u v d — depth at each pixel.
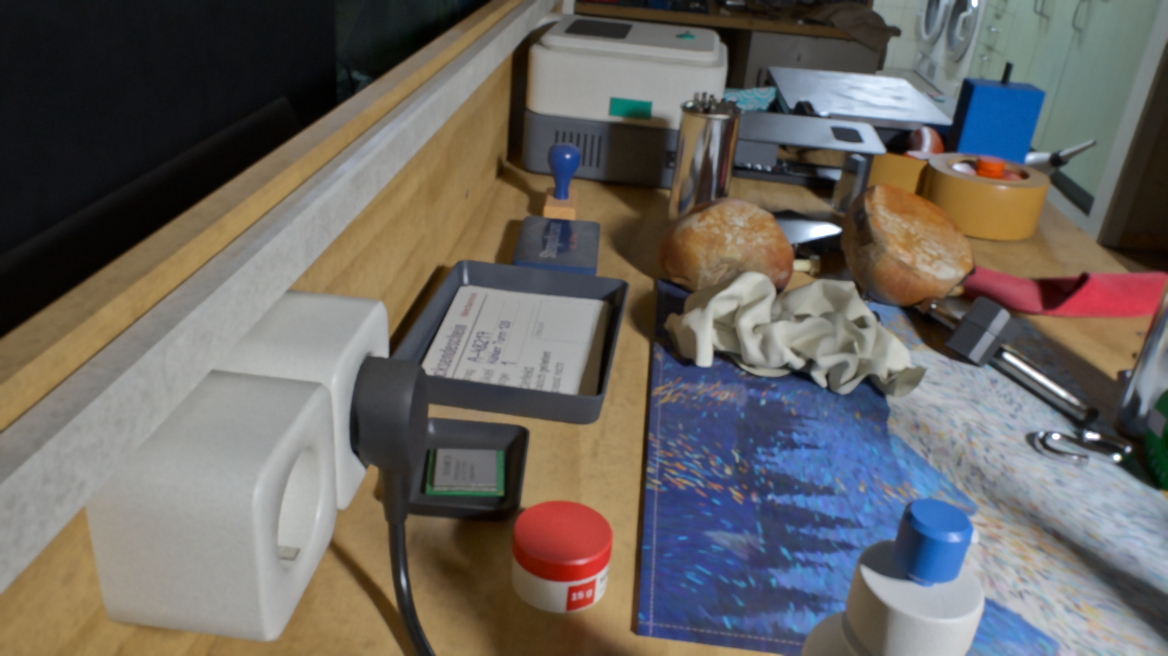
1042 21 4.480
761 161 0.924
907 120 1.107
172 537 0.265
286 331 0.334
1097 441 0.547
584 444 0.512
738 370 0.596
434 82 0.589
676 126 0.889
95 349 0.260
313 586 0.398
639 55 0.873
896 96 1.228
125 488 0.260
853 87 1.260
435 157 0.648
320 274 0.439
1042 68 4.416
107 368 0.251
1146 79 3.323
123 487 0.260
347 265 0.478
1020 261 0.826
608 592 0.409
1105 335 0.698
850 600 0.248
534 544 0.391
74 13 0.554
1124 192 3.447
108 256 0.592
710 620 0.394
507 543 0.433
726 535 0.446
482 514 0.439
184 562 0.269
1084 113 3.915
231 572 0.269
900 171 0.912
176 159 0.692
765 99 1.200
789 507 0.470
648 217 0.852
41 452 0.217
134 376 0.252
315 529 0.315
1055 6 4.350
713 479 0.486
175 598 0.276
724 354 0.614
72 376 0.246
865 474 0.502
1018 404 0.585
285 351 0.323
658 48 0.871
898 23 6.560
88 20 0.568
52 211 0.555
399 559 0.378
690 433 0.524
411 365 0.348
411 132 0.512
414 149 0.523
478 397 0.525
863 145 0.916
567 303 0.655
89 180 0.588
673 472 0.489
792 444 0.522
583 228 0.772
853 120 1.111
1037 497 0.495
